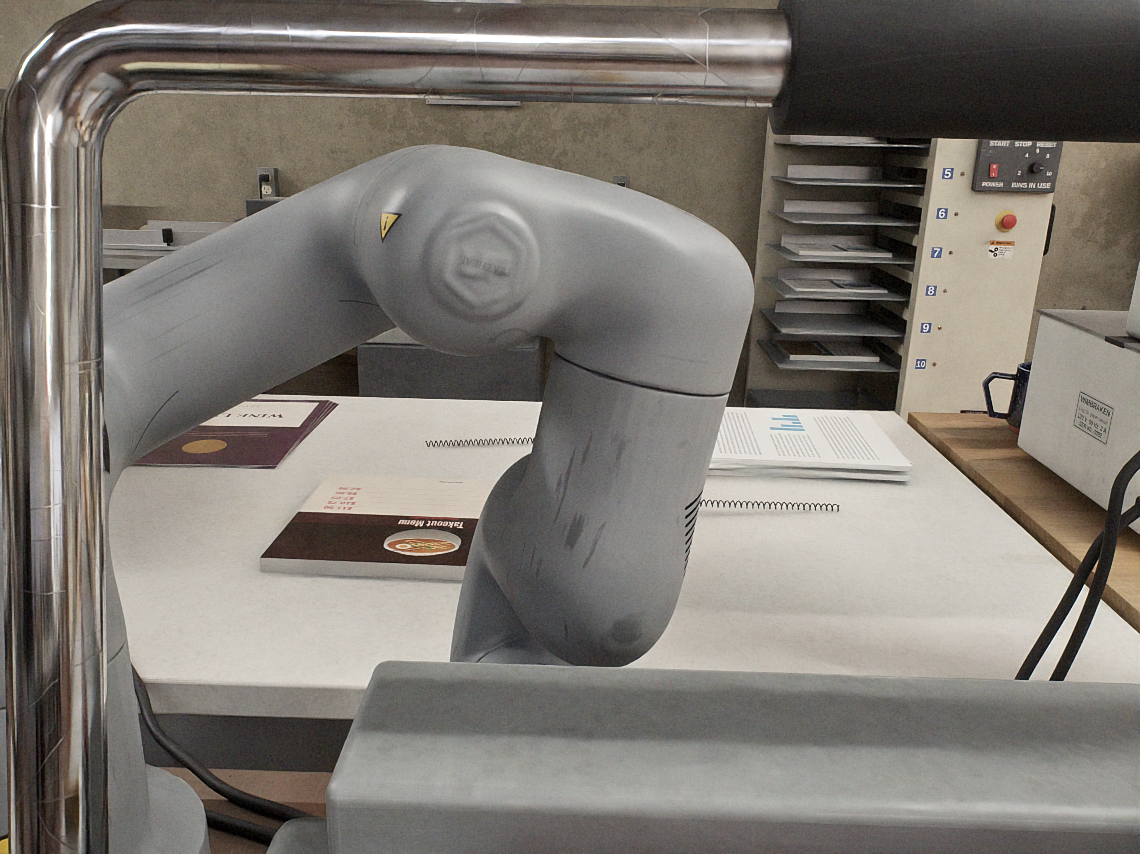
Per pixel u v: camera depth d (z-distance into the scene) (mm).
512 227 331
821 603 807
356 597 798
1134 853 199
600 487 380
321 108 3101
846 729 223
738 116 3080
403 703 230
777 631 759
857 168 2925
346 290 441
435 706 229
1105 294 3231
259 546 891
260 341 446
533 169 350
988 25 162
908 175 2770
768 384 3205
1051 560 901
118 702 369
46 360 174
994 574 869
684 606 796
